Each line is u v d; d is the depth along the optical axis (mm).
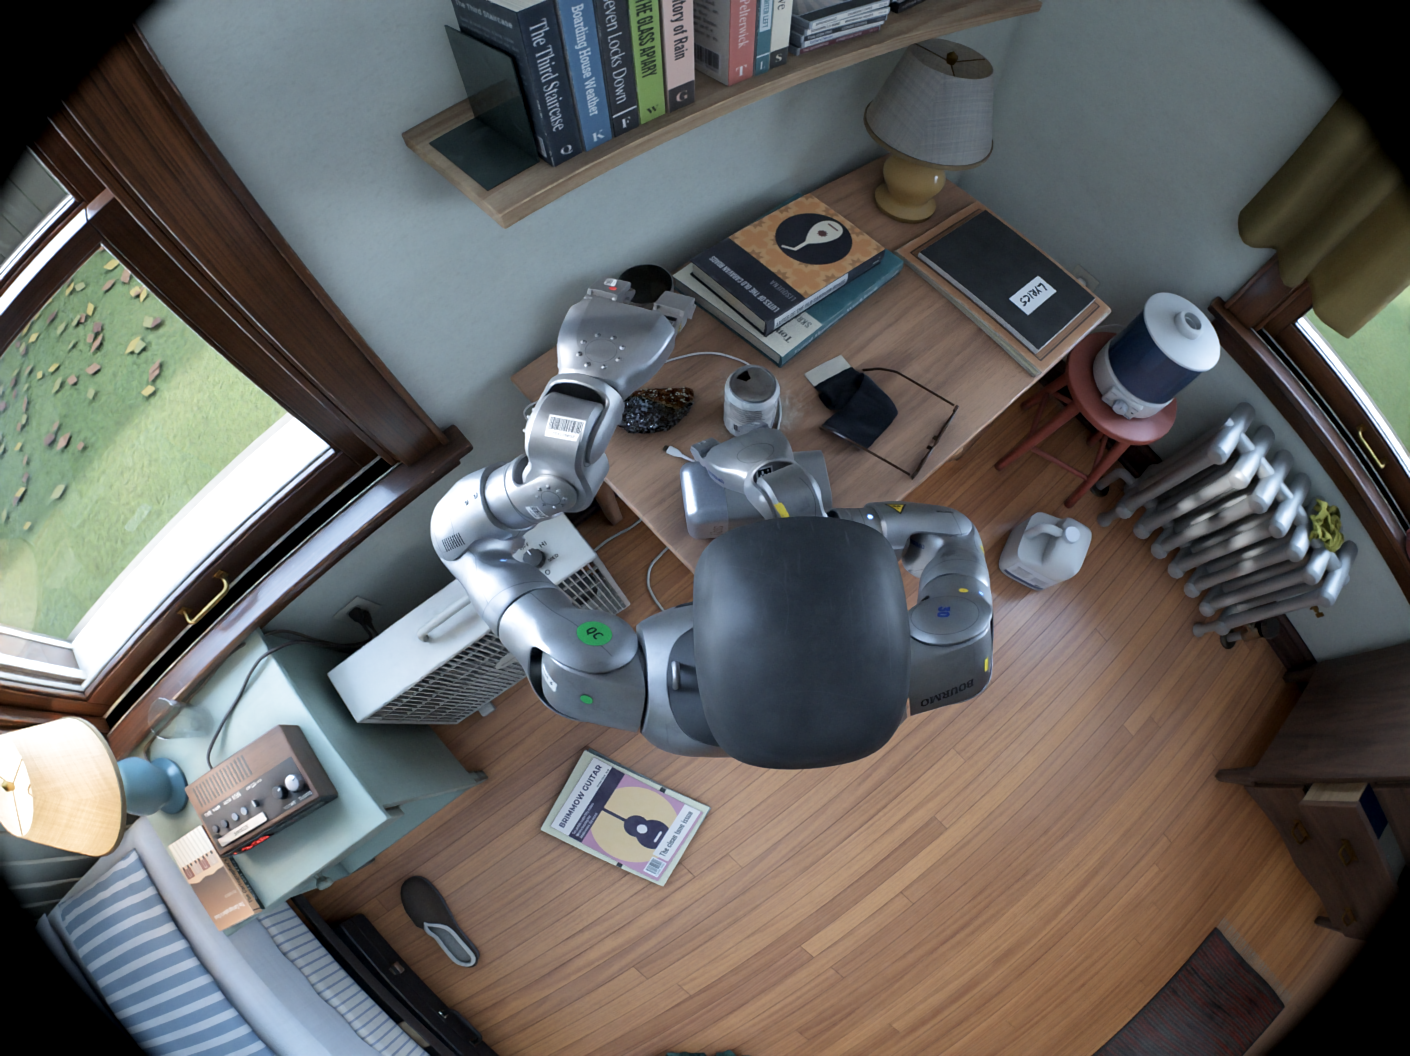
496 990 1380
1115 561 1685
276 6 321
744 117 852
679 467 958
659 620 543
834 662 321
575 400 502
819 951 1419
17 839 773
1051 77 1051
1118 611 1647
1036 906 1433
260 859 872
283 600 965
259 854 875
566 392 539
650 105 510
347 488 1005
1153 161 1024
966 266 1028
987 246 1042
